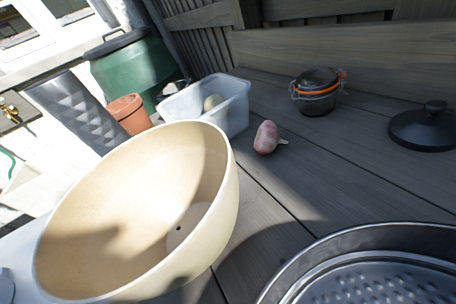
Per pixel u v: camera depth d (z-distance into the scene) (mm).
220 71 1145
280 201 241
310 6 434
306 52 398
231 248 218
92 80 1388
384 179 222
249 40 532
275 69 513
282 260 193
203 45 1115
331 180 240
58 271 142
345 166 248
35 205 1143
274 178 270
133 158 240
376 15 363
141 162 246
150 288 111
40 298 266
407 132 235
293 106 384
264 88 481
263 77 532
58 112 285
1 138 1273
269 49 486
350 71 343
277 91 449
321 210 217
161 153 252
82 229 186
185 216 264
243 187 275
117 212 224
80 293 130
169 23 1313
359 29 292
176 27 1244
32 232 379
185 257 113
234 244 220
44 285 120
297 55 422
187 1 974
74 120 297
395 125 251
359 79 338
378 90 322
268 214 233
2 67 1269
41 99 269
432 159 219
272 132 275
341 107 335
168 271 109
